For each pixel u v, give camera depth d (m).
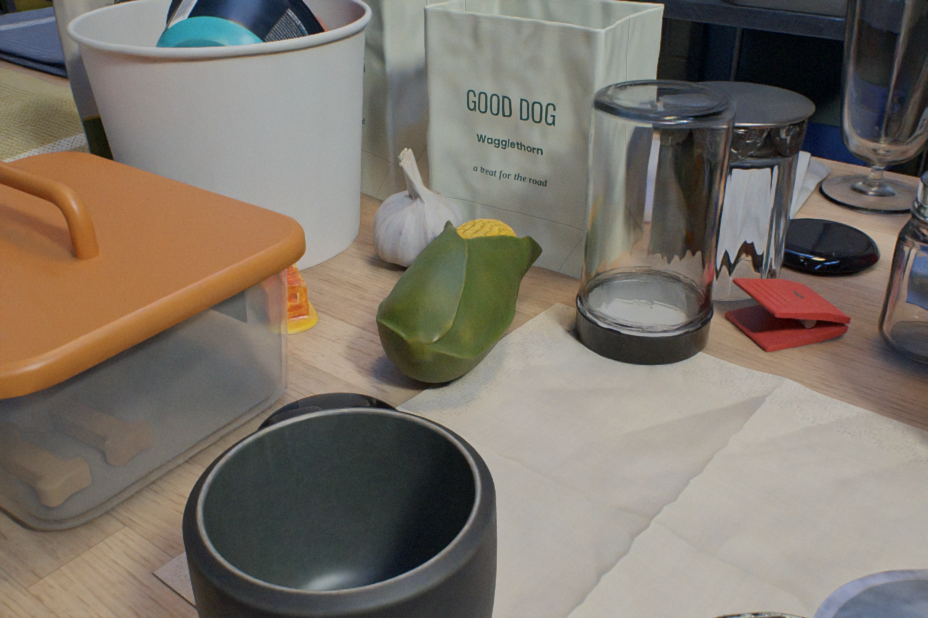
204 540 0.257
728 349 0.495
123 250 0.401
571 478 0.399
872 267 0.580
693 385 0.464
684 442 0.422
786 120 0.493
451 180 0.601
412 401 0.452
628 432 0.430
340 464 0.322
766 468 0.405
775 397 0.449
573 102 0.527
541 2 0.595
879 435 0.426
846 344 0.498
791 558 0.357
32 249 0.403
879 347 0.495
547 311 0.532
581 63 0.511
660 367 0.478
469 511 0.297
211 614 0.255
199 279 0.375
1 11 3.599
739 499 0.388
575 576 0.348
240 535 0.305
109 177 0.479
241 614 0.244
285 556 0.326
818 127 2.364
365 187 0.696
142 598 0.344
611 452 0.417
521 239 0.518
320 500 0.327
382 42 0.624
